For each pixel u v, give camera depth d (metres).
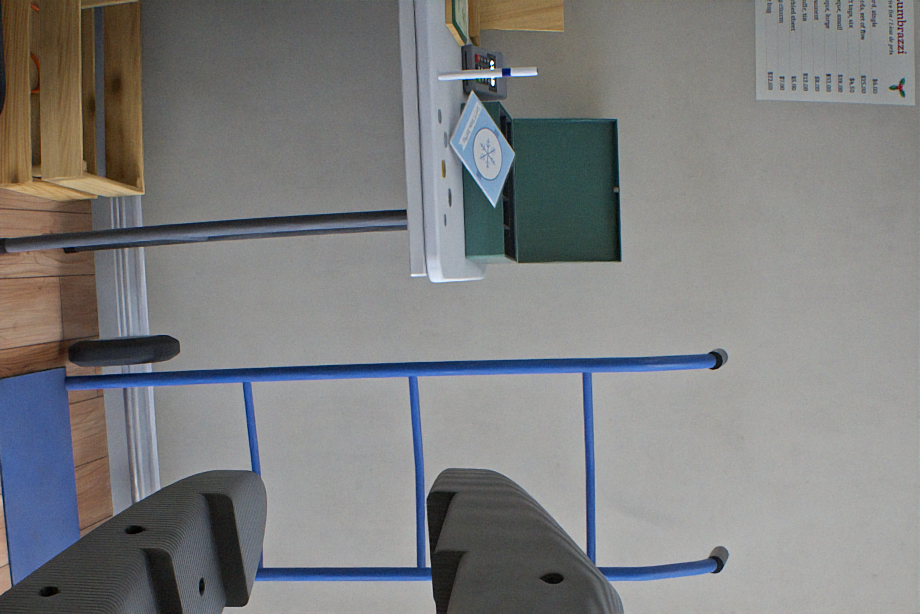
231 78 2.397
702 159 2.300
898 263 2.285
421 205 1.891
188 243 2.344
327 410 2.515
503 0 2.202
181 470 2.588
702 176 2.307
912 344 2.313
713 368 2.246
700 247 2.337
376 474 2.528
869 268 2.296
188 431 2.568
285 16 2.355
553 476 2.475
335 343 2.483
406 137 1.871
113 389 2.558
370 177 2.401
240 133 2.419
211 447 2.568
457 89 2.061
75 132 2.056
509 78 2.320
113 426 2.575
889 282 2.295
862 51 2.207
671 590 2.488
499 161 2.081
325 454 2.535
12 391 2.181
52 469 2.331
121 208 2.476
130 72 2.288
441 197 1.913
